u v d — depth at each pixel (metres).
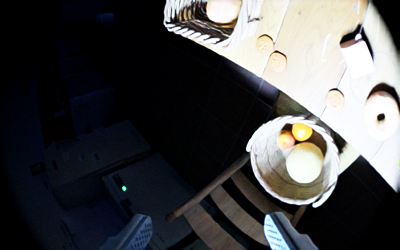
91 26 3.322
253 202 0.690
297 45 0.315
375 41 0.191
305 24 0.286
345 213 0.929
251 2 0.271
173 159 2.272
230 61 1.322
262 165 0.679
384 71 0.196
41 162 2.152
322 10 0.249
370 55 0.210
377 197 0.721
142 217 0.109
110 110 3.171
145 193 1.869
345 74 0.262
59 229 1.578
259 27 0.358
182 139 2.013
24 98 3.062
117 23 2.374
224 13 0.340
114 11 2.368
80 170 1.773
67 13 2.167
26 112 2.795
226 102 1.464
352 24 0.215
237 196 1.685
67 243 1.403
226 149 1.611
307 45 0.300
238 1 0.329
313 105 0.330
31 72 3.907
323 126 0.497
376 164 0.242
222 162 1.692
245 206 1.648
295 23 0.300
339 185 0.955
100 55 3.185
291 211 1.289
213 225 0.607
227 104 1.463
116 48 2.576
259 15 0.346
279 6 0.308
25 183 1.780
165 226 1.633
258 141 0.635
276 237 0.086
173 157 2.257
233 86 1.374
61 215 1.746
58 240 1.450
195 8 0.443
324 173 0.574
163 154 2.410
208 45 0.469
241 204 1.680
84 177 1.770
